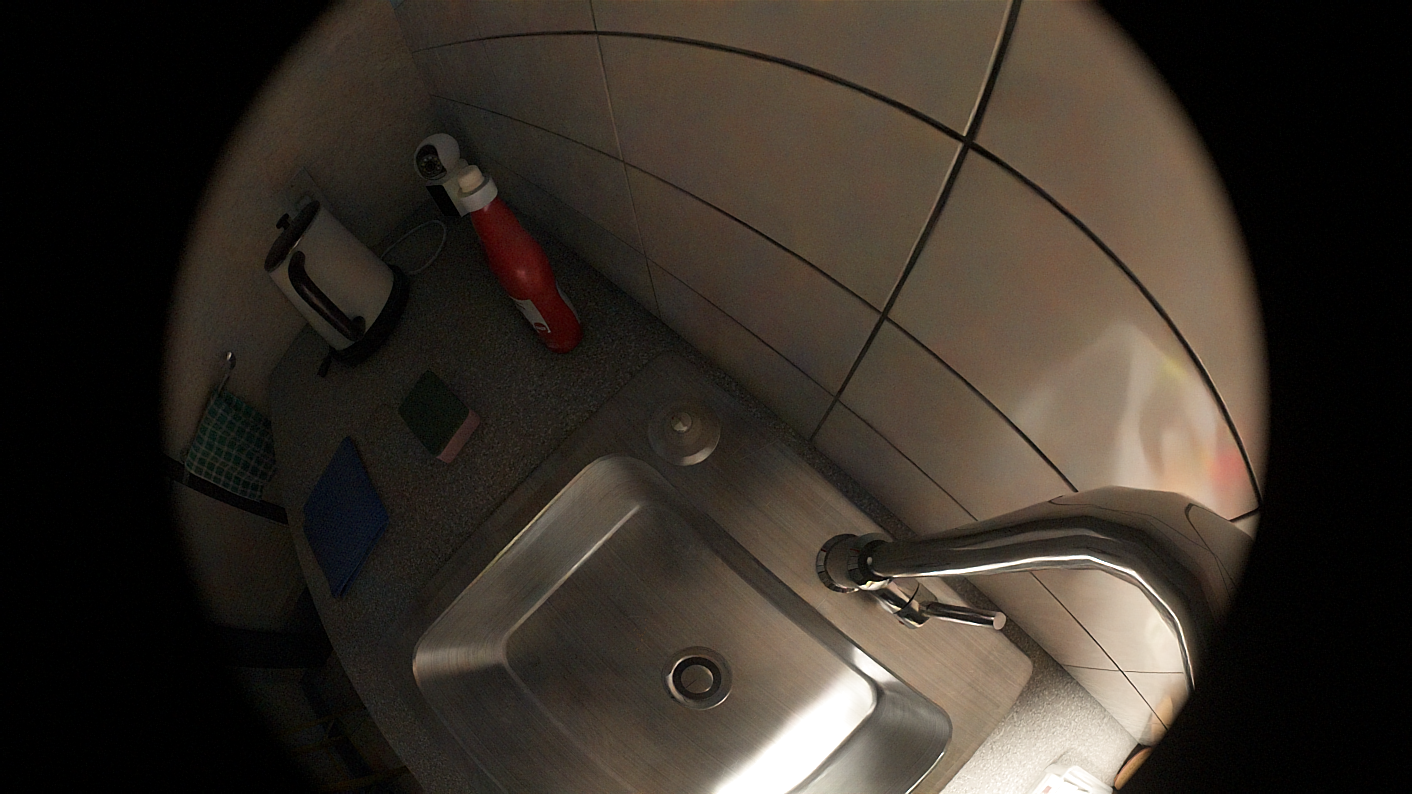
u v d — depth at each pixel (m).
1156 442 0.085
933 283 0.142
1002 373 0.142
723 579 0.475
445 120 0.451
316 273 0.301
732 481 0.352
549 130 0.268
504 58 0.213
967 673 0.265
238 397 0.383
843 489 0.348
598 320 0.429
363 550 0.313
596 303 0.439
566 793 0.278
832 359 0.240
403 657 0.277
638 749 0.381
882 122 0.105
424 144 0.403
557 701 0.407
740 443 0.366
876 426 0.256
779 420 0.376
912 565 0.171
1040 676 0.249
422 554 0.327
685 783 0.358
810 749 0.374
